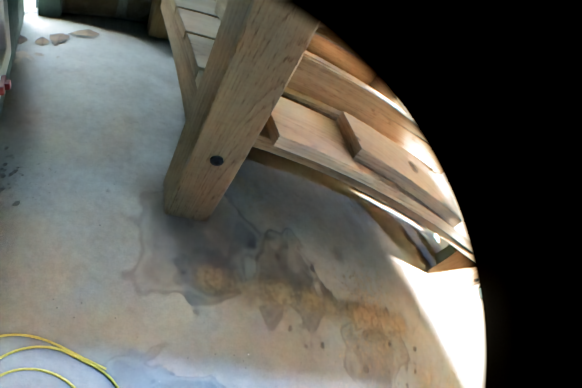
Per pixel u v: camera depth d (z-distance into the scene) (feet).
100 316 1.384
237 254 1.467
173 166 1.358
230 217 1.514
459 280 1.212
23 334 1.353
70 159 1.566
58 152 1.576
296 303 1.418
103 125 1.632
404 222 1.614
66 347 1.354
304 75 0.889
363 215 1.586
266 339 1.378
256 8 0.501
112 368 1.339
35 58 1.796
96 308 1.391
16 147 1.582
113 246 1.456
